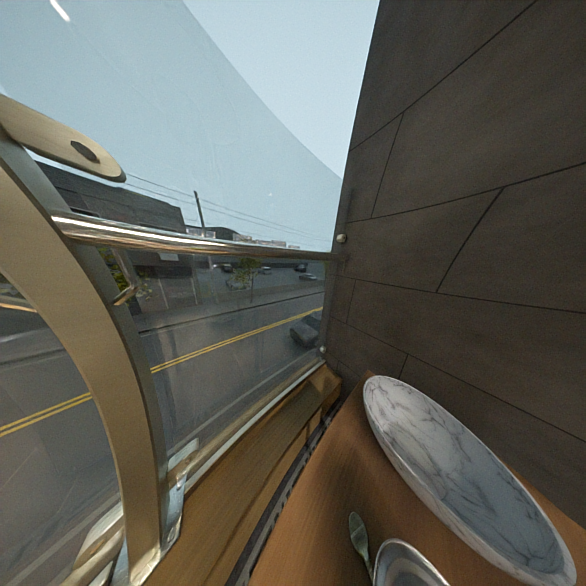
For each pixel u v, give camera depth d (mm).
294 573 158
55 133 230
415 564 112
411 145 525
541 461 475
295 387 813
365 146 624
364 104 622
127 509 382
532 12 417
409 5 540
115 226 234
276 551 163
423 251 521
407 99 533
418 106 516
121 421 312
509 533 179
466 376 511
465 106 458
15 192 200
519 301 425
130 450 341
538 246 402
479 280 454
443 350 532
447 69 481
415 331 576
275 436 634
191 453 497
